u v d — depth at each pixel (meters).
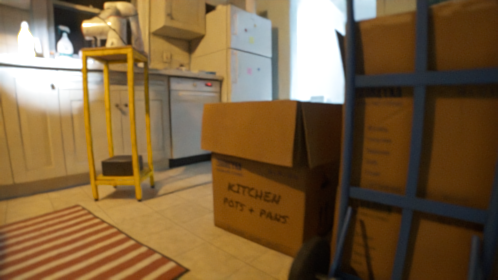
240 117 0.899
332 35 4.746
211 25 2.595
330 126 0.826
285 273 0.779
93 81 1.664
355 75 0.630
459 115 0.483
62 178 1.615
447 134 0.503
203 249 0.932
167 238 1.009
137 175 1.398
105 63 1.518
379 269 0.636
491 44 0.429
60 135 1.533
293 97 3.096
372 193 0.613
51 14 1.854
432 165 0.531
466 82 0.447
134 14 1.683
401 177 0.582
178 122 2.242
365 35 0.587
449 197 0.512
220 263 0.840
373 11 4.815
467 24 0.446
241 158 0.969
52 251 0.842
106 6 1.603
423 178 0.547
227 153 0.952
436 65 0.499
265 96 2.938
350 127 0.628
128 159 1.466
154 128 2.083
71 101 1.571
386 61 0.569
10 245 0.865
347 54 0.605
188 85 2.274
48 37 1.854
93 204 1.357
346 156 0.642
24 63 1.297
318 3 4.214
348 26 0.591
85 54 1.268
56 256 0.812
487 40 0.431
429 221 0.542
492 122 0.446
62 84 1.508
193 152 2.403
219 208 1.093
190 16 2.489
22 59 1.288
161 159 2.162
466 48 0.456
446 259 0.521
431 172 0.534
